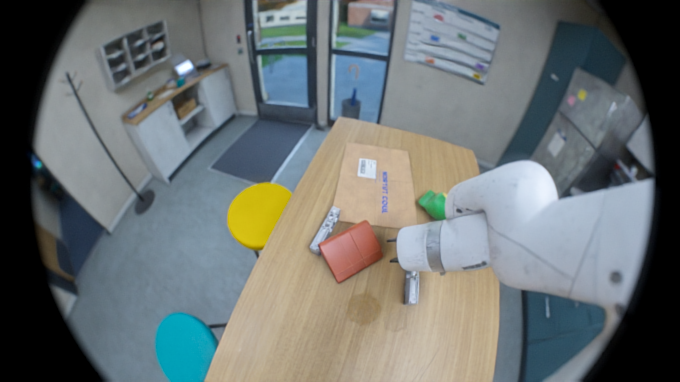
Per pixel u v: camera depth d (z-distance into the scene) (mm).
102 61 570
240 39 1853
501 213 127
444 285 344
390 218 458
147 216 1374
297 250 396
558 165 896
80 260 666
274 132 2405
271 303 311
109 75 684
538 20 745
